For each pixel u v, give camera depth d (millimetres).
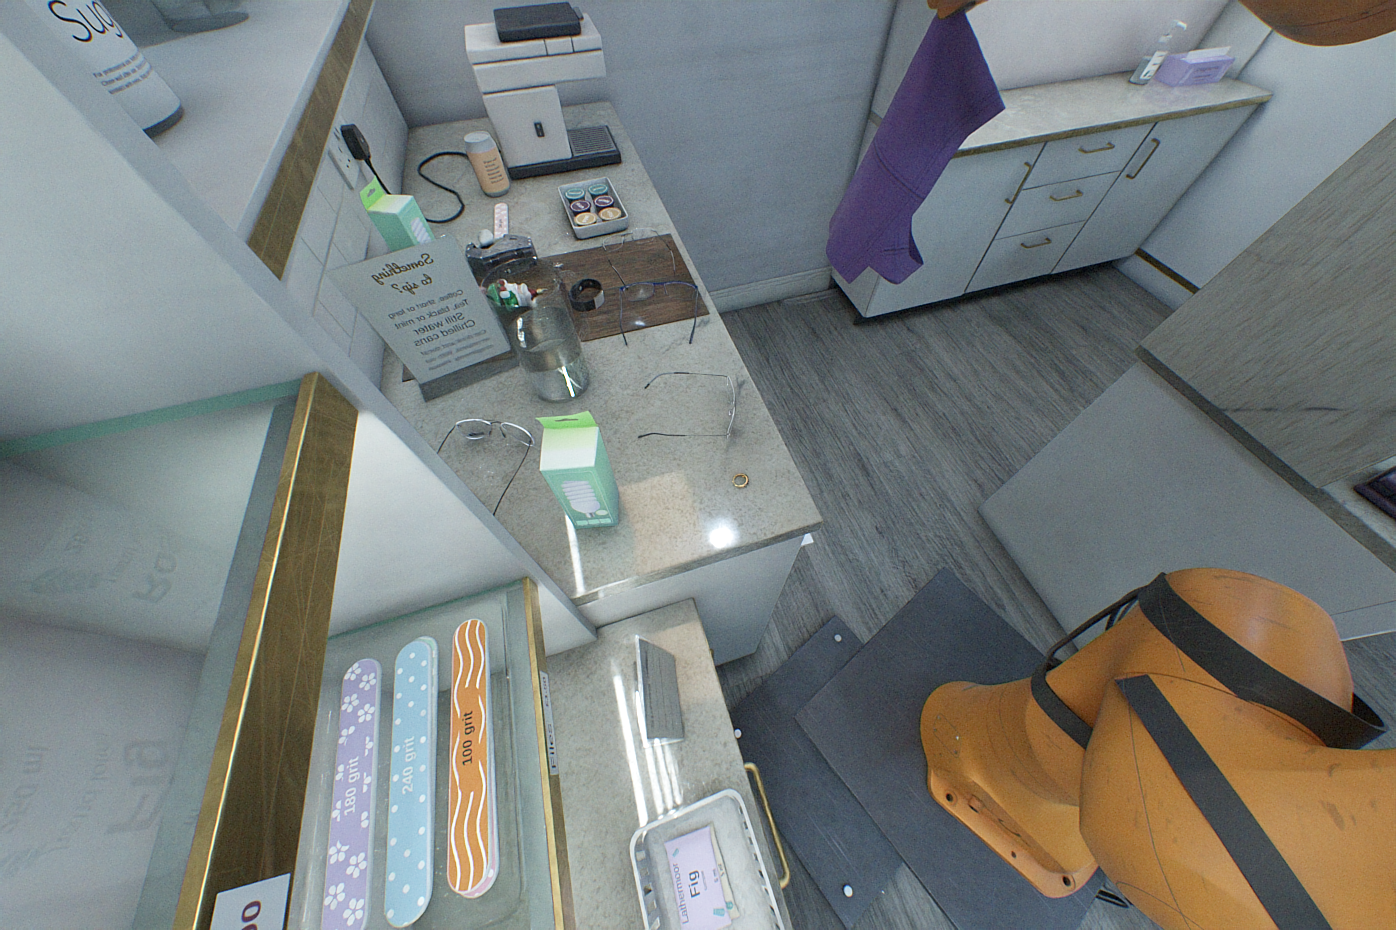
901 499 1626
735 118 1551
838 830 1111
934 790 558
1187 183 1970
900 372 1967
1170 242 2112
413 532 312
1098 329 2101
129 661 309
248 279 163
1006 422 1811
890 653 654
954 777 526
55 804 257
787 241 2010
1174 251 2107
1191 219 2020
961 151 1491
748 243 1957
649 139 1522
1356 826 222
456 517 314
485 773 327
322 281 661
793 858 1093
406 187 1106
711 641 1019
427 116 1302
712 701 619
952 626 673
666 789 566
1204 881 243
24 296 146
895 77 1510
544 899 307
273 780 127
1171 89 1729
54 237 137
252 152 248
